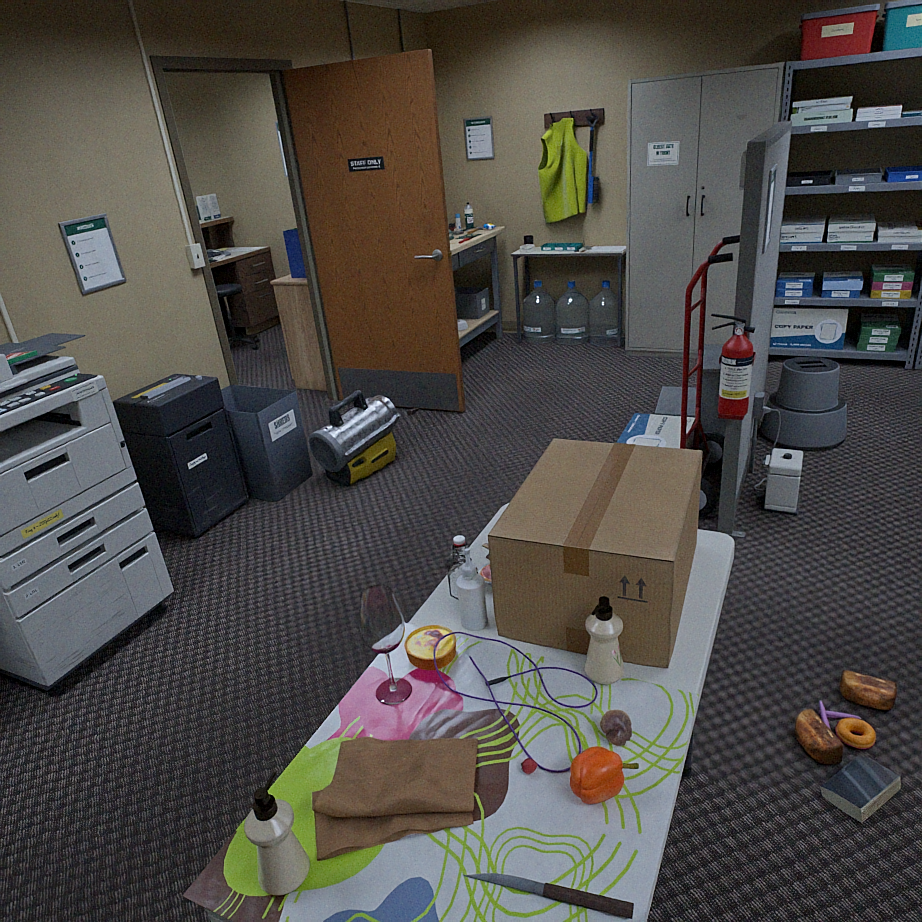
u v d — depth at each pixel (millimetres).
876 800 1840
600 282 5663
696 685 1310
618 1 4788
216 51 3649
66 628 2501
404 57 3769
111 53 3132
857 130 4530
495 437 4210
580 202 5404
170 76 6564
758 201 2466
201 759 2214
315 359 5154
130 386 3418
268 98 6228
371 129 4013
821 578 2739
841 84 4464
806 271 4999
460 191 5839
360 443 3743
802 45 4159
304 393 5234
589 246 5457
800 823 1841
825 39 4101
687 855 1792
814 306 4740
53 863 1935
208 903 1019
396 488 3738
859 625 2485
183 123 6726
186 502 3347
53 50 2903
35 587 2379
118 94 3185
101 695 2517
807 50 4158
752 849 1790
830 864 1738
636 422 3535
